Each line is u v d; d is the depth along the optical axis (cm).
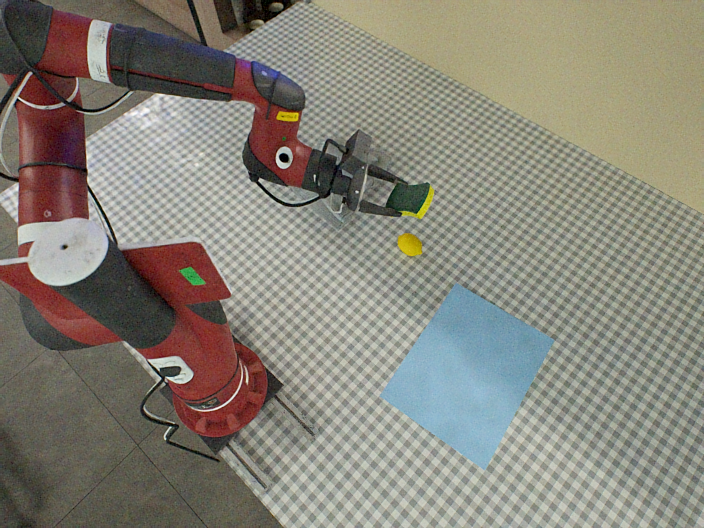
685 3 96.1
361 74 156.1
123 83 71.8
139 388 179.5
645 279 115.6
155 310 61.3
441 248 121.8
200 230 127.0
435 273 118.3
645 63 109.2
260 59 161.5
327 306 114.7
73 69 69.1
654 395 101.8
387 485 94.7
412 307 113.9
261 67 76.4
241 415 98.0
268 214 128.9
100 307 53.2
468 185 131.7
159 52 70.0
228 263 121.6
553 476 94.6
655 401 101.2
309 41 165.5
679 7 97.3
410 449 98.0
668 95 110.4
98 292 50.8
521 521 90.9
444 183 132.3
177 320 68.3
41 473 165.6
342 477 95.7
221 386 85.7
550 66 126.5
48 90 74.8
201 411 91.9
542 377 104.5
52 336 72.1
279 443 99.4
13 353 188.2
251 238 125.2
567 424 99.4
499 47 133.5
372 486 94.7
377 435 99.5
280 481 95.7
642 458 95.7
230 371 85.9
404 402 102.6
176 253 55.2
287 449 98.7
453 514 91.8
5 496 162.3
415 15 146.7
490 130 141.8
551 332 109.6
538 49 125.6
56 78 72.8
